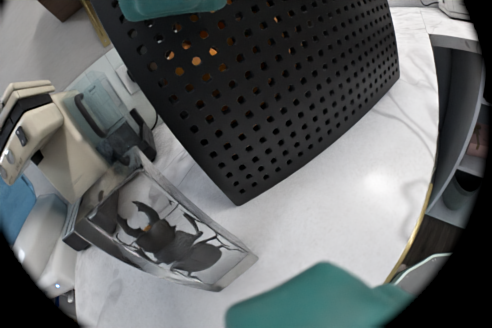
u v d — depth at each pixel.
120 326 0.052
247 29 0.101
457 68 0.257
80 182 0.241
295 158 0.146
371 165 0.112
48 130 0.152
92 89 0.239
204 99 0.108
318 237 0.093
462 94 0.217
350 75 0.131
